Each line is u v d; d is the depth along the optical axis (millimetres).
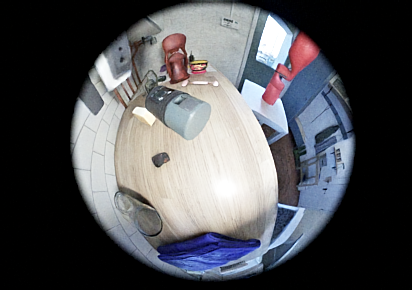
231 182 162
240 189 156
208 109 123
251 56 395
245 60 466
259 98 409
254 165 177
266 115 361
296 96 663
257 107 374
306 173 740
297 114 892
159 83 284
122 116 209
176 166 166
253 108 367
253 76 717
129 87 201
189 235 86
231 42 236
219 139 194
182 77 267
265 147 195
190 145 185
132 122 198
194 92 249
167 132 192
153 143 179
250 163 178
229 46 297
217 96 246
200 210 133
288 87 755
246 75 706
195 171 166
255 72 648
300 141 929
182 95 106
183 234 85
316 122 418
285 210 235
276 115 375
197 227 108
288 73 123
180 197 141
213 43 258
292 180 955
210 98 240
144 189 131
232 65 562
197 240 61
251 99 393
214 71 332
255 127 214
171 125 110
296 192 802
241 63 522
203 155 179
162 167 161
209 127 203
